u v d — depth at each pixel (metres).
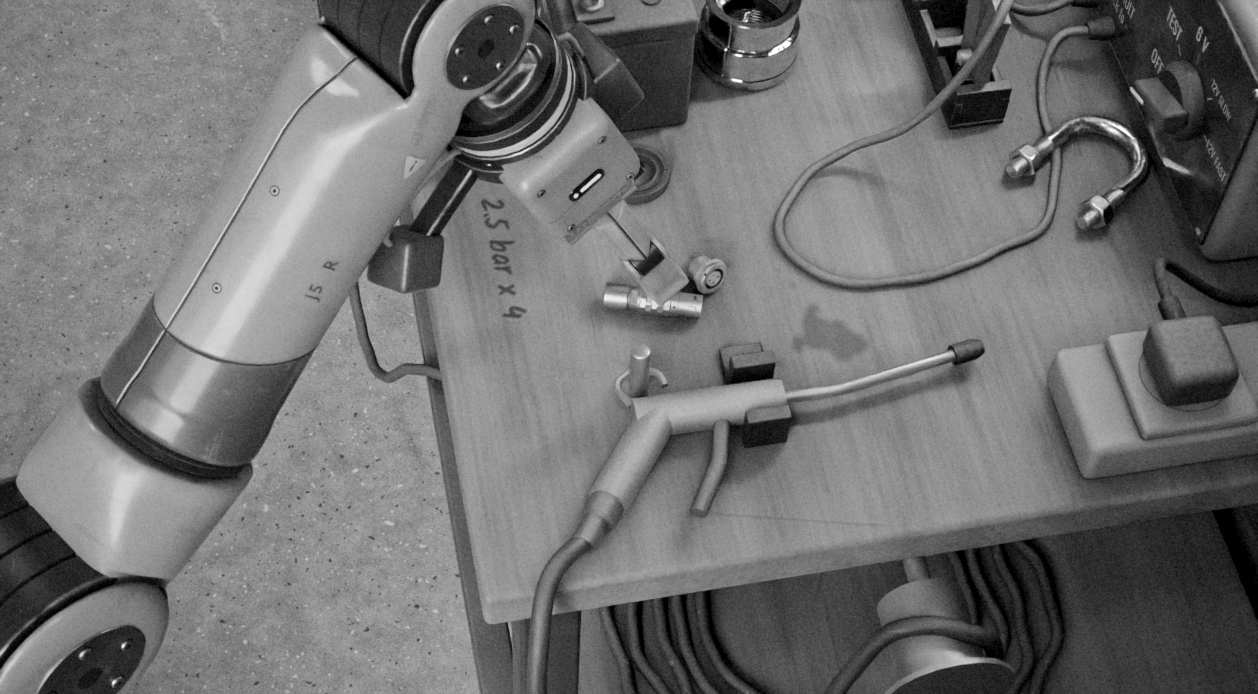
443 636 1.840
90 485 0.843
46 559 0.848
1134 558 1.683
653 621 1.634
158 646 0.899
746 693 1.593
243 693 1.801
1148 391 1.028
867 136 1.166
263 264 0.821
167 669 1.811
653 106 1.146
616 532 1.016
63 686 0.857
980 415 1.063
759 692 1.593
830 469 1.041
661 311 1.081
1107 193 1.135
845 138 1.165
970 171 1.155
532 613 0.977
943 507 1.031
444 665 1.824
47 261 2.055
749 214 1.131
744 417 1.033
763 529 1.020
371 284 2.055
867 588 1.658
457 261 1.105
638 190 1.129
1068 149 1.166
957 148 1.164
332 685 1.809
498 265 1.105
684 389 1.065
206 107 2.176
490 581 0.998
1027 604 1.655
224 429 0.846
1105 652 1.634
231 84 2.196
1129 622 1.650
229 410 0.843
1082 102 1.187
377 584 1.867
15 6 2.247
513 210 1.126
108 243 2.071
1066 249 1.126
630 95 0.920
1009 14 1.224
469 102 0.845
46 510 0.861
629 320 1.088
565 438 1.045
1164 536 1.696
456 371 1.065
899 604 1.047
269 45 2.229
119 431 0.847
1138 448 1.023
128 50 2.217
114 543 0.846
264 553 1.880
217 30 2.238
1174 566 1.680
